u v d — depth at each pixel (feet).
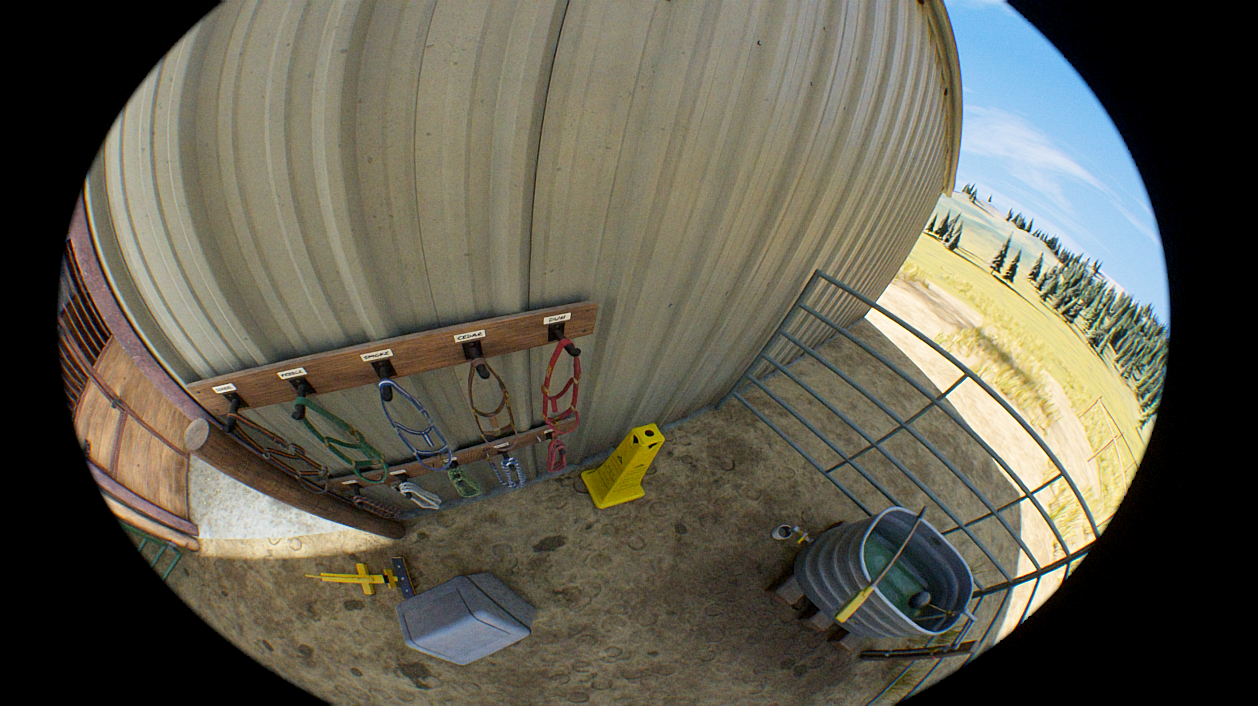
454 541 4.031
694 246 3.079
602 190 2.099
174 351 0.849
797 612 2.957
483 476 4.582
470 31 0.880
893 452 6.784
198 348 1.019
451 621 1.469
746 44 1.514
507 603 2.447
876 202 4.843
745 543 4.647
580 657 2.239
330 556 2.787
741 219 3.121
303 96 0.700
